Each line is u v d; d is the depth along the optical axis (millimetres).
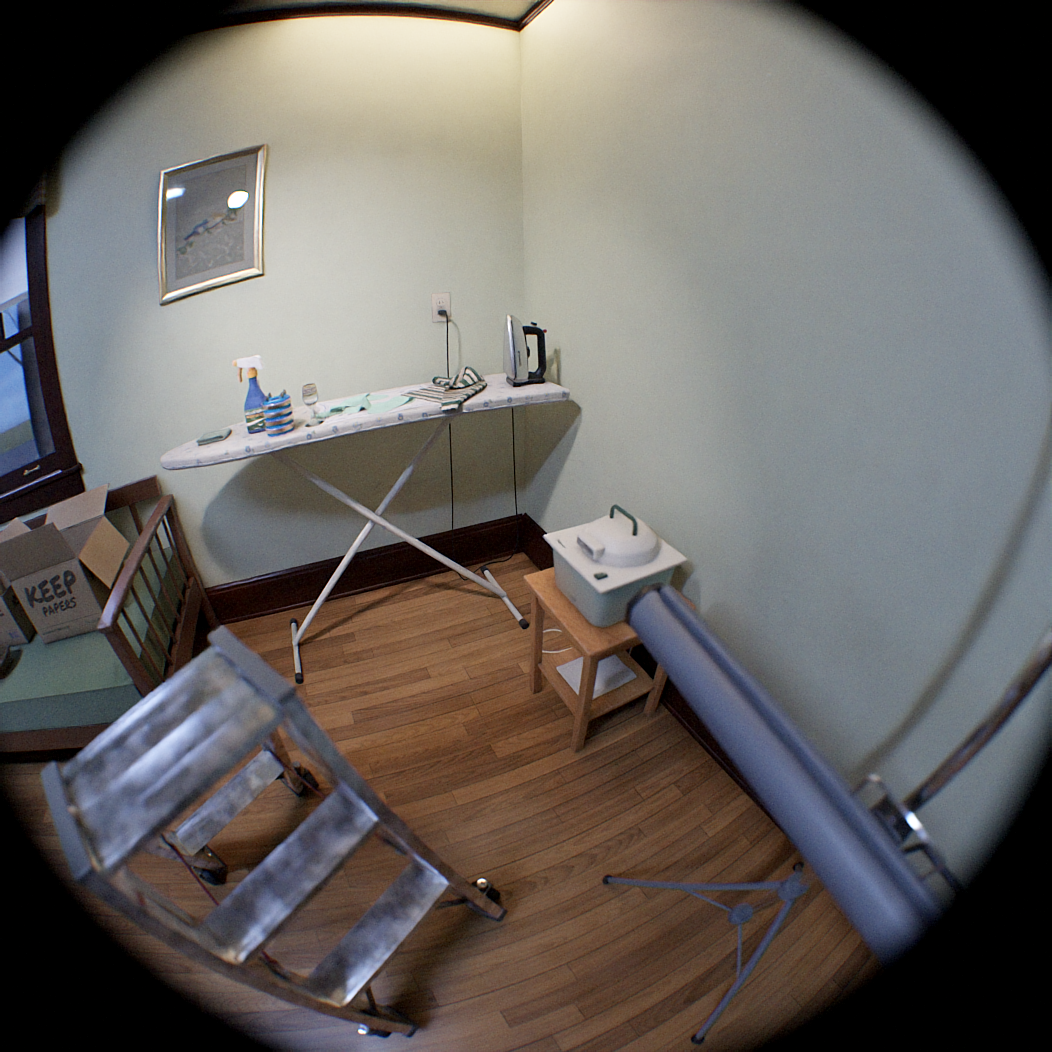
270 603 1692
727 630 1045
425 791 1061
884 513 586
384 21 769
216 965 220
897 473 545
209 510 1430
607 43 695
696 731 1183
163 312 1033
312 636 1610
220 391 1279
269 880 388
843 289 541
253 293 1184
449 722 1294
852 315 545
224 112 750
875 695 615
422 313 1502
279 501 1562
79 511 954
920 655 515
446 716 1315
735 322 814
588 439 1481
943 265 334
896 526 563
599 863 849
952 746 412
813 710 780
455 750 1198
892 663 579
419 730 1260
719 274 803
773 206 596
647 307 1054
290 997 268
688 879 762
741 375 847
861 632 657
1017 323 249
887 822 263
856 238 467
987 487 369
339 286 1321
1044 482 263
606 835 926
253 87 742
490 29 928
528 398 1310
